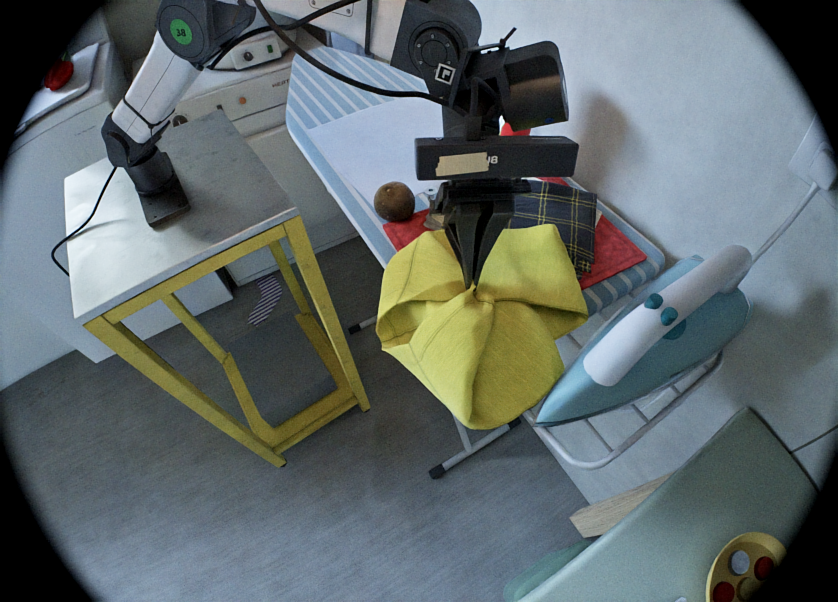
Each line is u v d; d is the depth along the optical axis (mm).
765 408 476
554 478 1149
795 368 416
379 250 515
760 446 459
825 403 386
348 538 1067
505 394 404
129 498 1118
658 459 735
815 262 351
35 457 1173
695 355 375
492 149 277
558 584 388
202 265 536
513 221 515
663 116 443
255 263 1539
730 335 390
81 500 1102
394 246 514
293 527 1083
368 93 767
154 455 1201
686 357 370
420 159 278
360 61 865
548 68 307
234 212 564
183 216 564
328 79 813
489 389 404
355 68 842
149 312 1352
